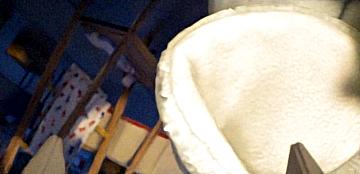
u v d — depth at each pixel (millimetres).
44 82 1934
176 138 194
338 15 229
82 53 3690
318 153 200
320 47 209
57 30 3495
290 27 213
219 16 217
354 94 201
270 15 214
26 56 4337
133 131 2401
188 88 197
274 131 207
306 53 211
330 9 229
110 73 3770
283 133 205
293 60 212
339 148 198
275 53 215
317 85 206
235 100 218
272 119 209
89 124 2147
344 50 205
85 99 1815
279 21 213
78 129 2110
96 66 3812
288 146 203
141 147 2220
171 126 195
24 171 95
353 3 233
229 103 218
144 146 2217
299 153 106
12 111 4126
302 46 212
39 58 4464
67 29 2057
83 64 3989
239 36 213
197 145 193
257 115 212
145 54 2036
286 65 212
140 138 2372
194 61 209
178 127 193
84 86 2047
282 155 204
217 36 211
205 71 212
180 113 195
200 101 198
